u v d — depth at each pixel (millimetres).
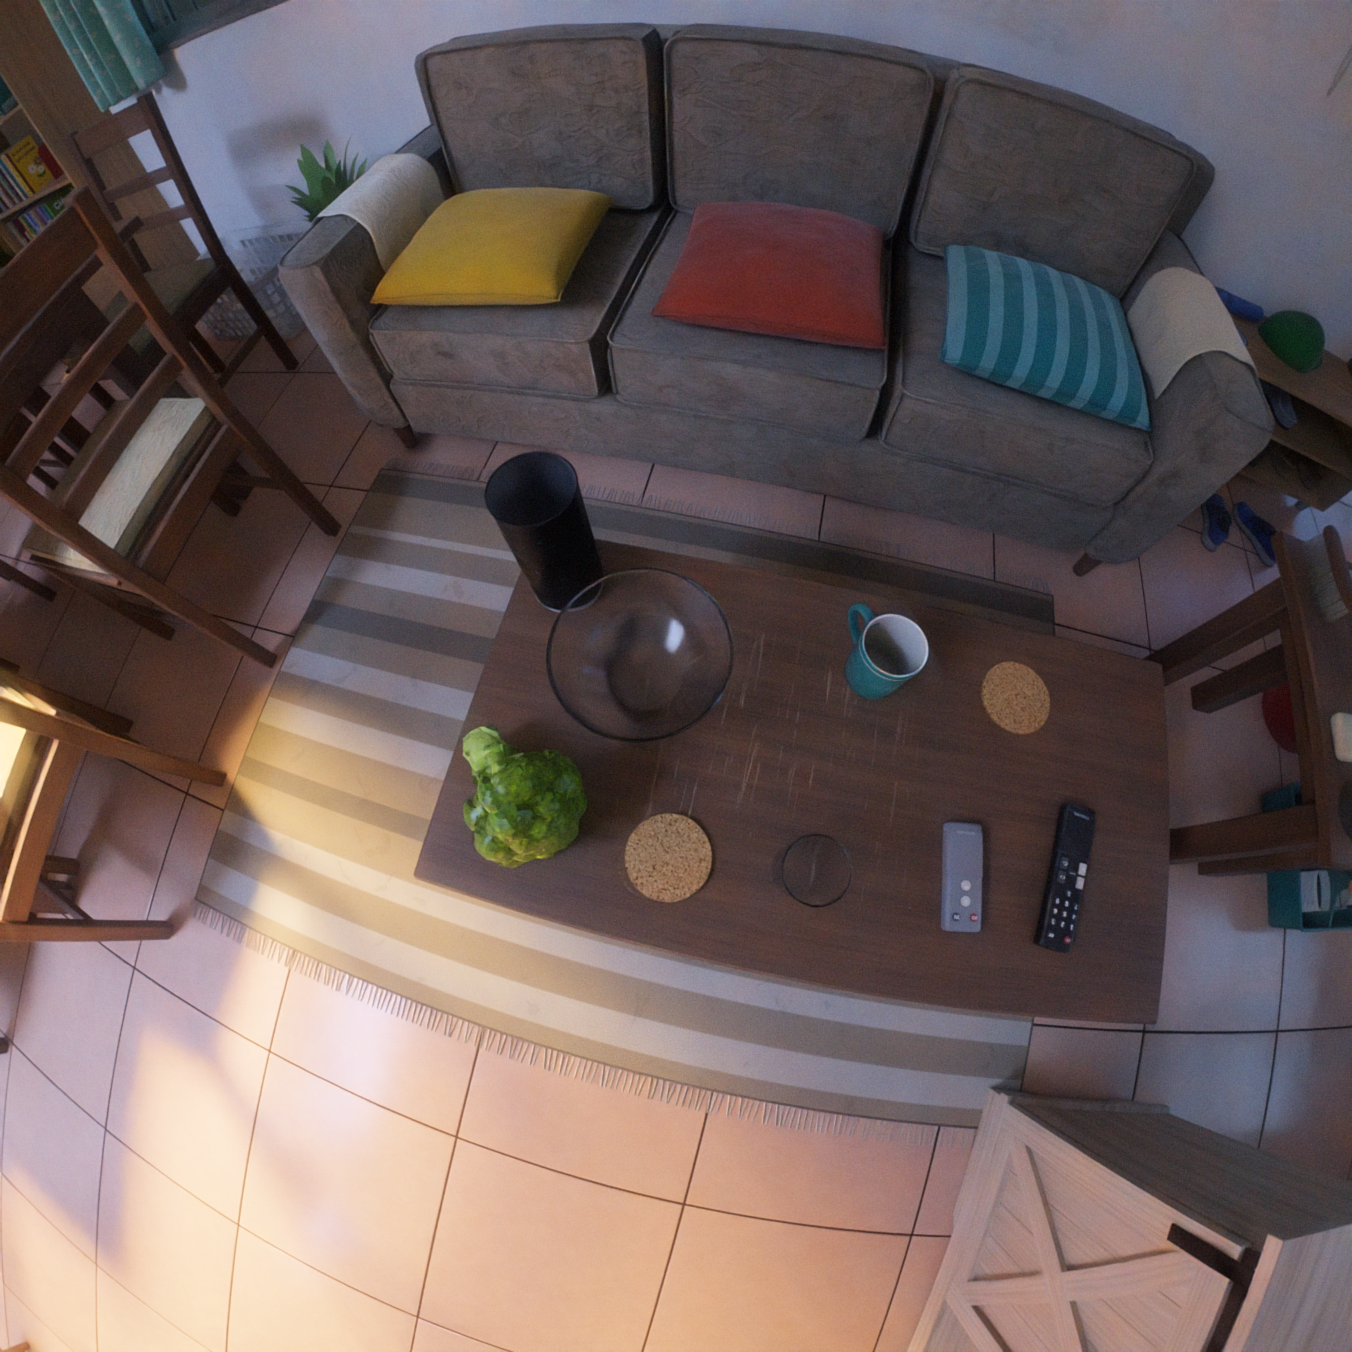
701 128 886
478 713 686
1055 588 1222
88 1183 706
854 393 914
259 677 1164
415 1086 869
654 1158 830
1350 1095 734
